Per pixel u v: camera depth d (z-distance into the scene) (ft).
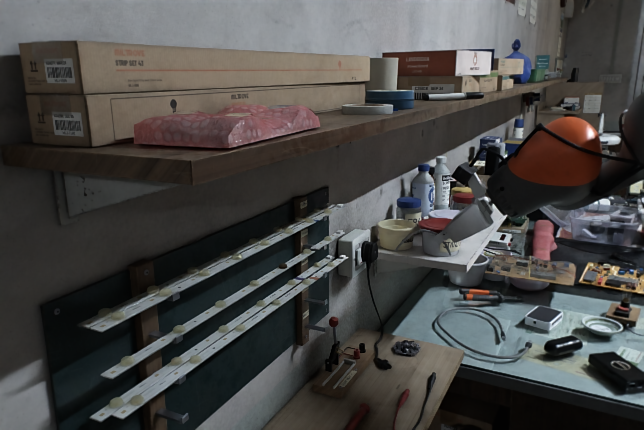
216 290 2.698
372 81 3.648
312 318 3.699
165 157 1.407
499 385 4.244
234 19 2.631
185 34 2.343
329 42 3.532
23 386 1.841
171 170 1.389
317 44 3.392
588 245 7.208
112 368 1.981
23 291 1.801
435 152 6.085
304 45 3.251
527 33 11.295
